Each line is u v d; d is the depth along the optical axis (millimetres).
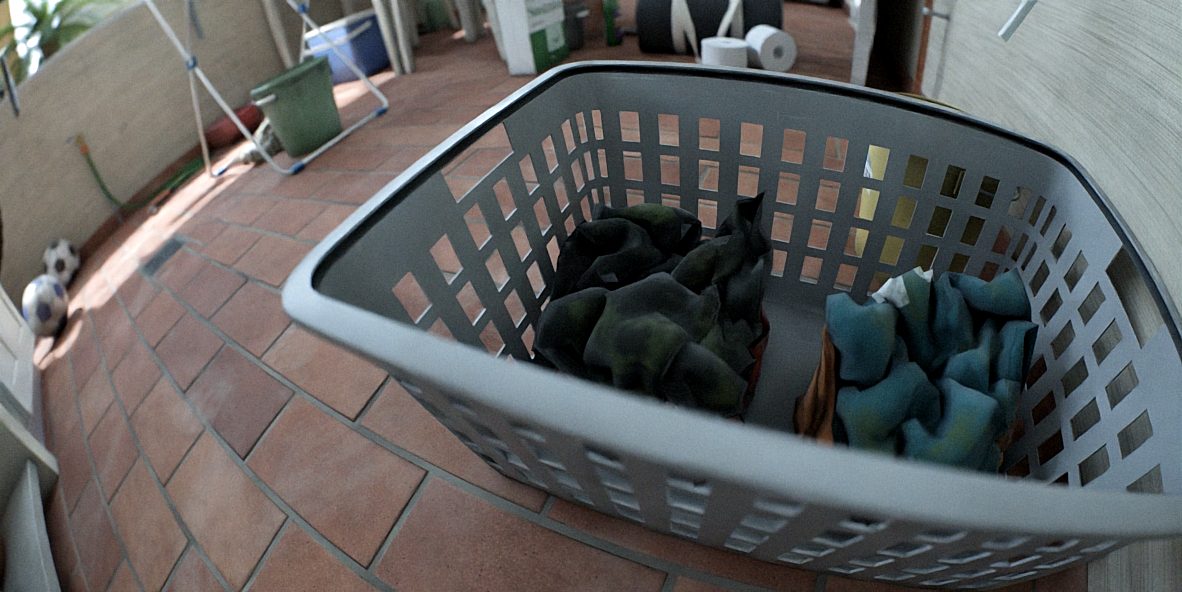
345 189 905
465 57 1750
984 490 94
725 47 1071
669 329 310
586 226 431
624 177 499
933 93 769
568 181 468
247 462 417
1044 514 79
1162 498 52
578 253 444
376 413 460
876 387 273
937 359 284
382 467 409
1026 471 289
